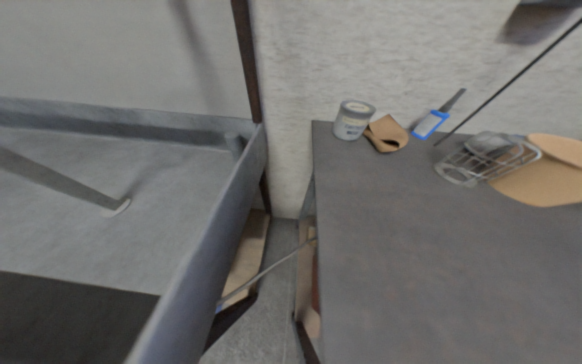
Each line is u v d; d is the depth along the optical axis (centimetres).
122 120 42.5
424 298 12.1
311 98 33.7
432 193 20.7
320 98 33.5
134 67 32.8
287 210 92.1
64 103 40.0
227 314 31.8
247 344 60.9
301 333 42.8
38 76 37.3
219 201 19.1
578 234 17.1
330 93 32.3
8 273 22.7
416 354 9.9
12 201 31.6
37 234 27.0
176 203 33.1
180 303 13.2
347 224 16.6
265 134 44.0
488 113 31.8
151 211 31.4
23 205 31.0
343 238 15.5
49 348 17.7
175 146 48.8
